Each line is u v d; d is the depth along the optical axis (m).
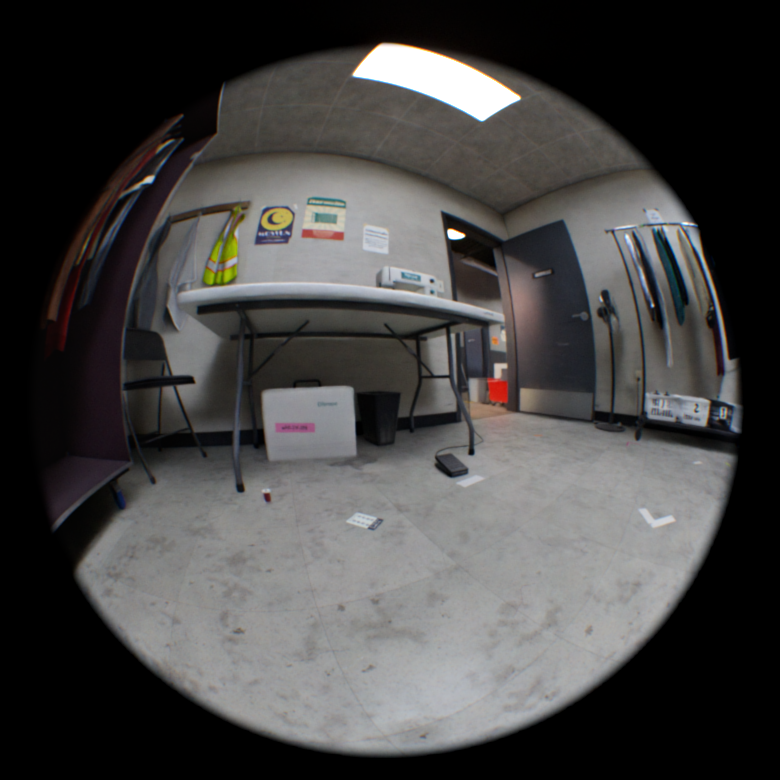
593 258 1.308
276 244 1.299
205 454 1.035
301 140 0.992
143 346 0.781
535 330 2.065
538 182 1.308
